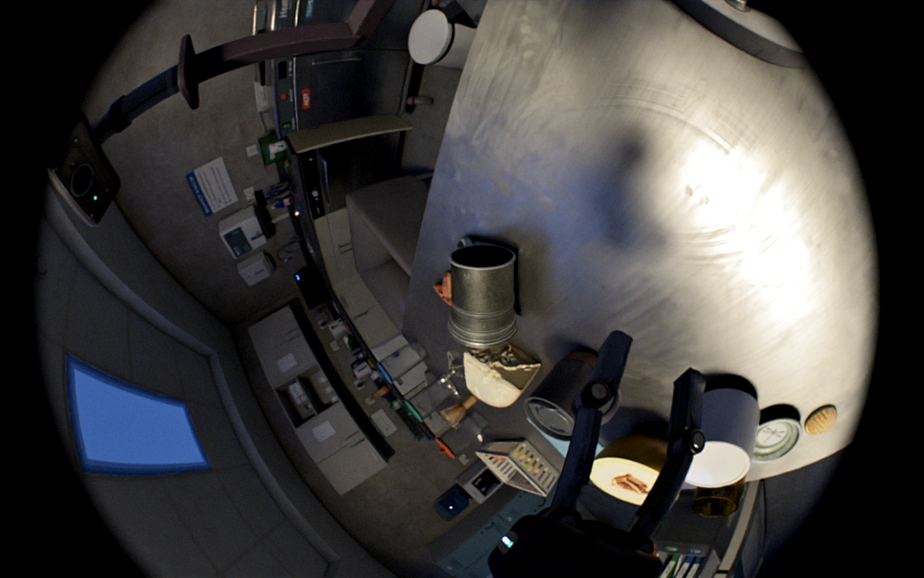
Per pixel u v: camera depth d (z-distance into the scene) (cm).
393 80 101.4
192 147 79.8
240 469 112.0
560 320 31.6
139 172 50.8
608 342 9.9
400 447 232.5
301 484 169.2
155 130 45.0
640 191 16.5
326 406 231.1
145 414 46.8
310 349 232.0
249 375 217.1
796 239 5.1
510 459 53.0
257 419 180.8
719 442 9.7
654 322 20.5
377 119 150.6
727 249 11.7
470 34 57.5
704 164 10.6
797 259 5.4
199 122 71.7
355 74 85.2
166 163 68.4
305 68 65.9
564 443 43.5
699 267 14.6
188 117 61.8
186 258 130.2
